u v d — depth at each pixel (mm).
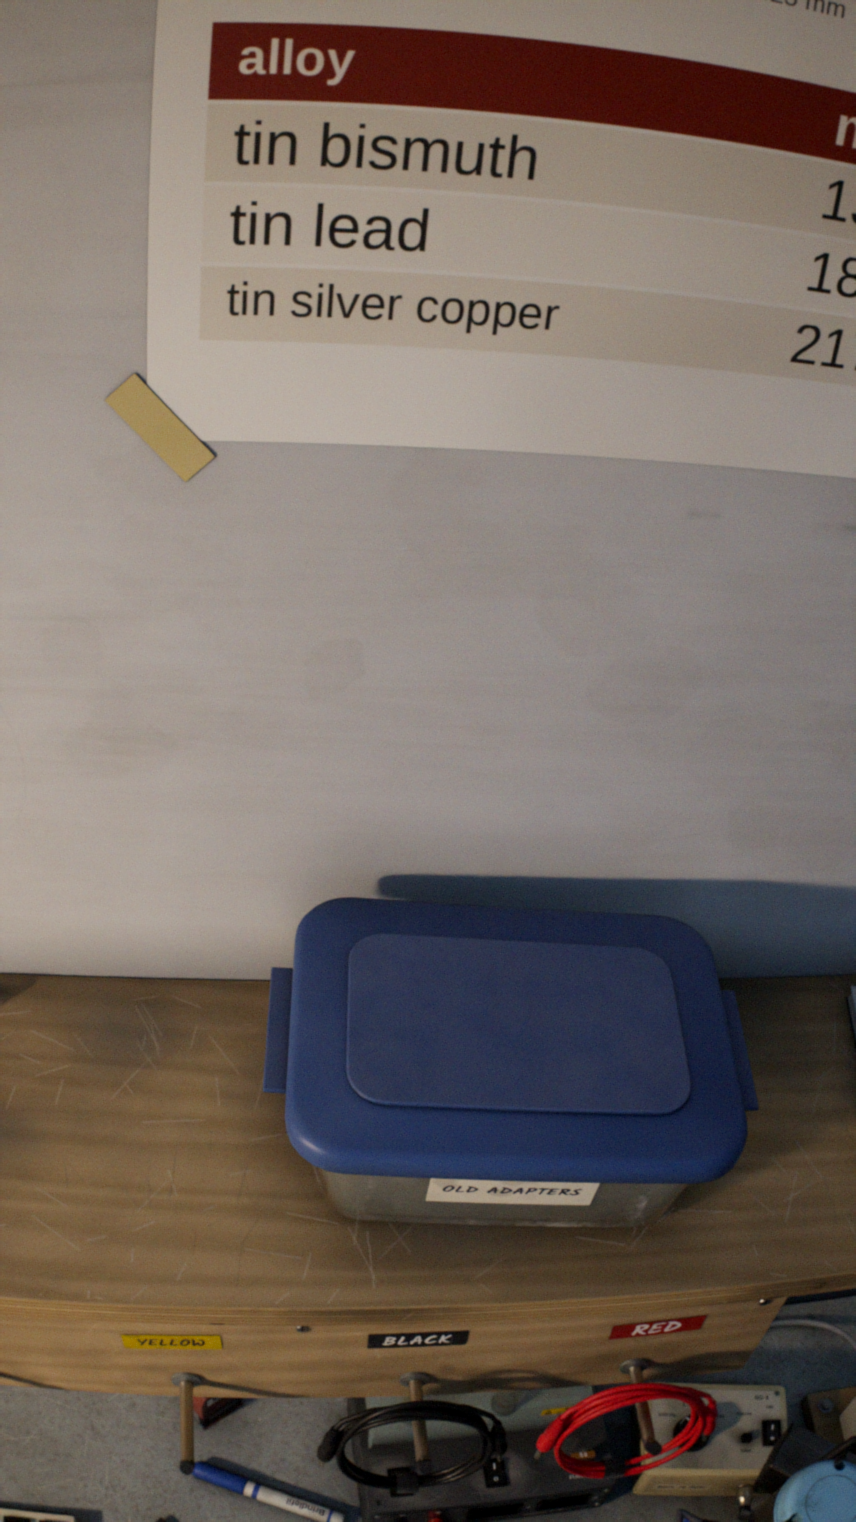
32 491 612
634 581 677
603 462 633
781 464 641
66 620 658
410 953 731
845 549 675
